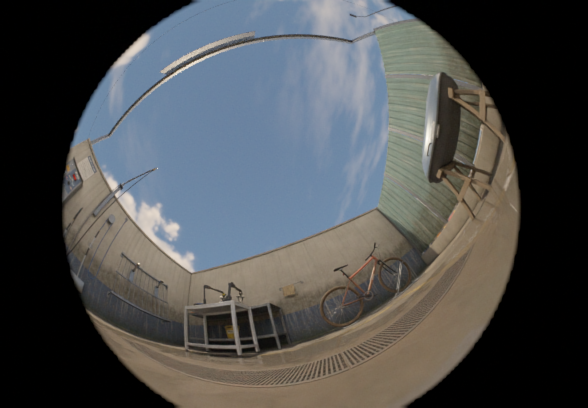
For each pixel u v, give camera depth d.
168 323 1.441
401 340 0.174
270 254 3.275
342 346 0.456
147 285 1.487
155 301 1.392
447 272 0.361
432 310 0.192
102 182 0.830
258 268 3.030
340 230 3.348
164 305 1.652
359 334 0.559
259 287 2.651
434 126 0.656
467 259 0.213
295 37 1.180
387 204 3.007
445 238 1.392
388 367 0.093
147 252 1.867
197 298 2.526
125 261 1.165
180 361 0.266
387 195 2.918
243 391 0.117
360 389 0.065
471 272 0.125
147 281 1.538
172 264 2.556
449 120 0.480
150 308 1.245
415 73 0.768
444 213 1.389
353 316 1.797
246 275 2.931
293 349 0.928
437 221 1.576
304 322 1.934
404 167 2.097
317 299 2.234
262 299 2.427
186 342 0.884
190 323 1.964
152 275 1.754
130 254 1.357
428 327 0.130
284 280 2.689
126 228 1.428
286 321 2.004
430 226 1.770
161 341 0.938
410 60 0.652
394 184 2.558
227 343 1.674
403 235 2.653
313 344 0.914
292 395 0.101
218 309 1.536
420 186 1.837
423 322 0.174
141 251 1.695
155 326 1.077
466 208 0.569
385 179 2.805
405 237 2.590
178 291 2.314
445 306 0.141
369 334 0.440
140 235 1.802
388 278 2.102
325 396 0.077
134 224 1.687
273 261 3.107
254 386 0.153
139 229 1.804
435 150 0.784
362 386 0.072
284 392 0.119
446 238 1.368
